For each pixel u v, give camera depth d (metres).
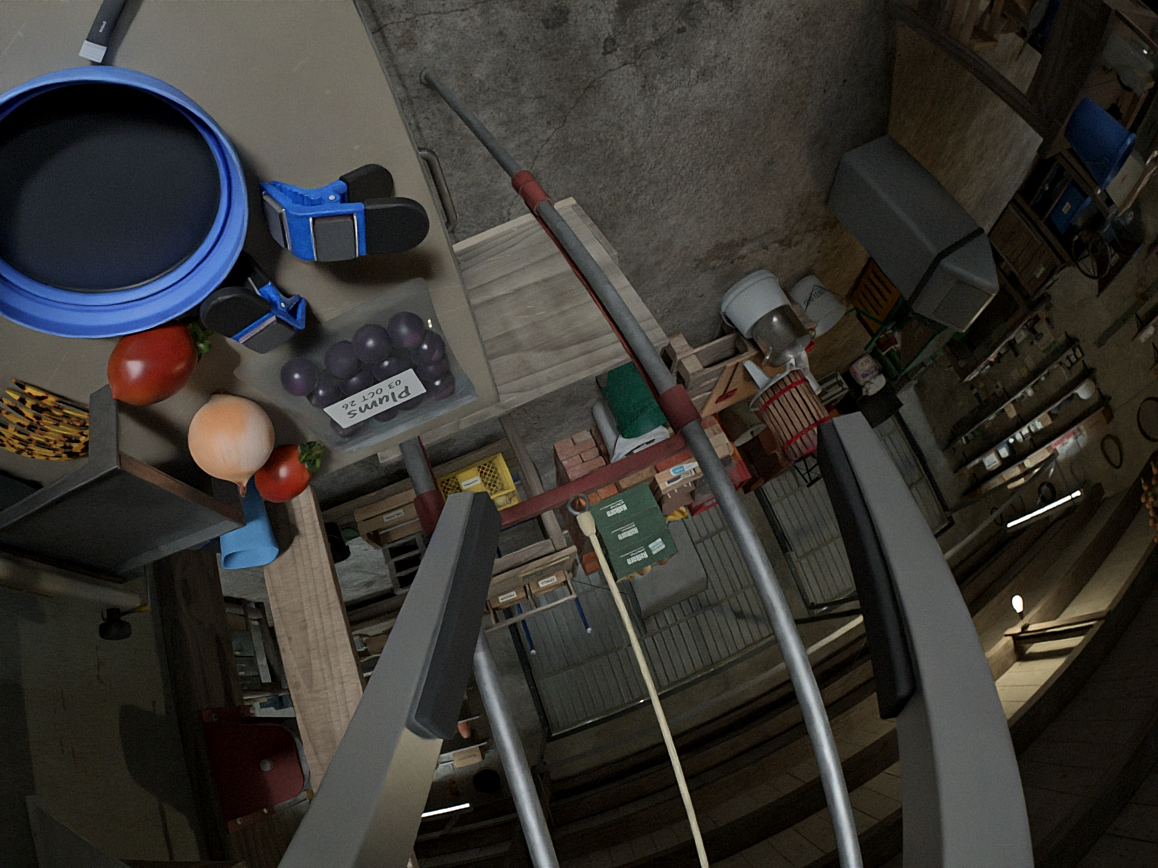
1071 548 1.623
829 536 4.393
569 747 4.650
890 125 1.267
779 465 3.778
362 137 0.286
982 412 3.237
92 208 0.269
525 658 5.192
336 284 0.391
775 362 2.090
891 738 1.652
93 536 0.495
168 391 0.348
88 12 0.178
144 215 0.286
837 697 2.977
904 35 0.874
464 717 5.171
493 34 0.960
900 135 1.315
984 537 3.343
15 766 0.427
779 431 2.096
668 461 2.847
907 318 2.092
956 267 1.063
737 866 1.671
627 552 2.806
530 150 1.277
